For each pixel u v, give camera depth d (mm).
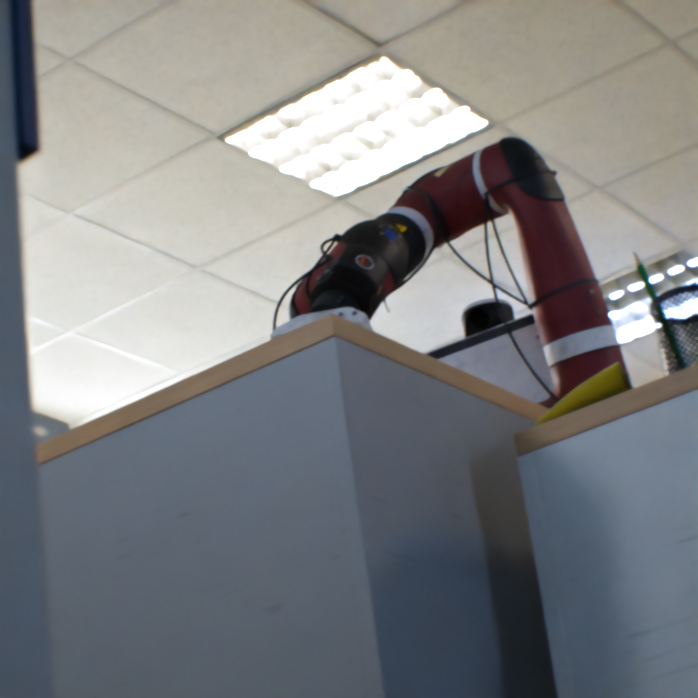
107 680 1829
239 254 6072
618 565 1736
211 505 1802
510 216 6060
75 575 1894
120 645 1830
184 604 1791
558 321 2594
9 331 379
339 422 1728
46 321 6344
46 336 6454
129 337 6547
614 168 5842
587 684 1723
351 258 2244
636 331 7117
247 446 1793
